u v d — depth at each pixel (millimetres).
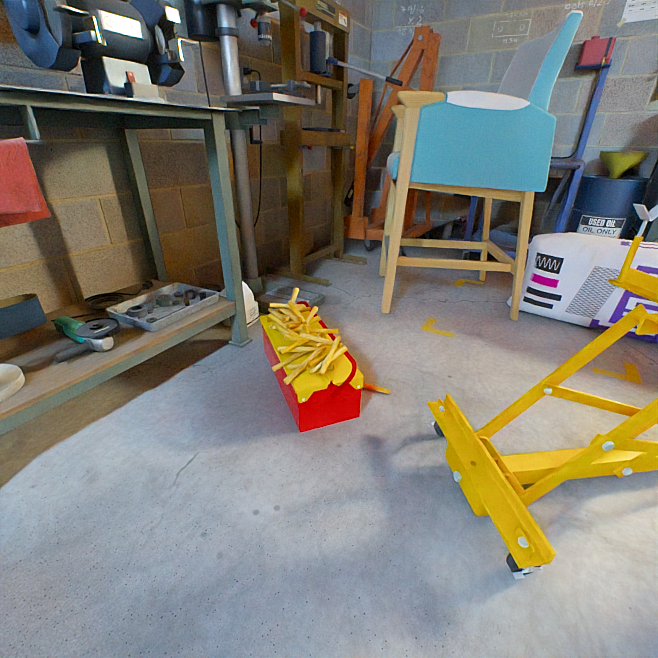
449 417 1042
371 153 2813
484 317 1880
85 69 1032
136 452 1042
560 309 1789
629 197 2218
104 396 1268
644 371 1446
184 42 1094
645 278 912
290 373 1078
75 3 916
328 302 2034
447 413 1057
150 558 779
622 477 982
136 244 1644
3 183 733
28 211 782
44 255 1344
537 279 1818
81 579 740
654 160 2414
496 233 3020
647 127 2368
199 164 1831
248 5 1363
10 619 677
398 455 1043
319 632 664
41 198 817
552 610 700
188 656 631
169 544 806
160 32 1117
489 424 974
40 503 893
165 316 1323
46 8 868
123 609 693
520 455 934
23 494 915
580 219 2402
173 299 1489
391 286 1835
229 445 1070
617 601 715
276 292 2040
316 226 2941
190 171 1796
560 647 648
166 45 1128
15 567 759
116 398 1259
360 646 647
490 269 1834
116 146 1469
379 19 2872
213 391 1300
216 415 1186
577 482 966
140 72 1077
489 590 730
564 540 824
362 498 916
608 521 867
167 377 1374
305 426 1116
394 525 852
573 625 678
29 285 1327
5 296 1273
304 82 1436
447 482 962
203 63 1680
